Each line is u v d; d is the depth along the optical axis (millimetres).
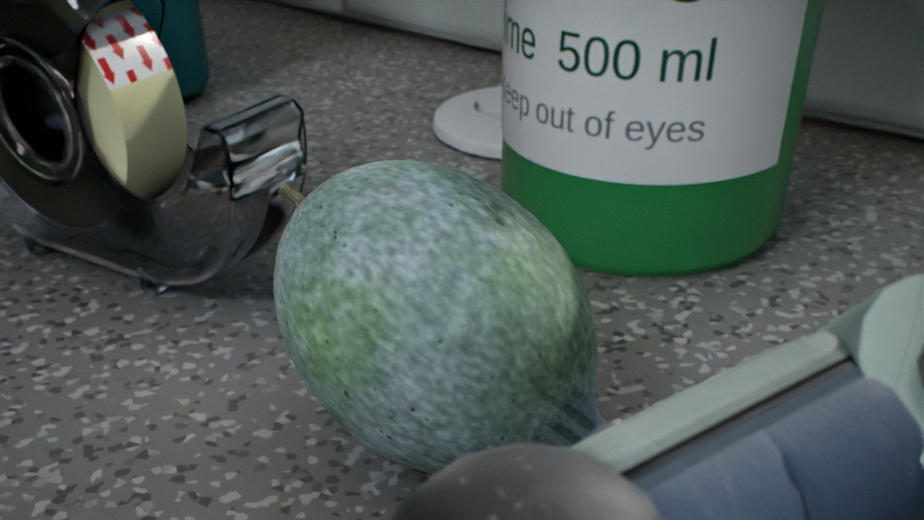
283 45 432
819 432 61
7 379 233
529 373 175
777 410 62
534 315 174
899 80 329
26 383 232
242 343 245
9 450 212
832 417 62
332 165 331
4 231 294
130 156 246
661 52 235
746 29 234
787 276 268
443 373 172
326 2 459
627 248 262
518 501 54
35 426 219
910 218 293
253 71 406
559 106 251
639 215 257
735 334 245
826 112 349
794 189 311
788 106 254
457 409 175
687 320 251
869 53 331
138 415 222
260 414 222
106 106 240
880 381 64
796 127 264
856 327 66
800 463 60
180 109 254
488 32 415
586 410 189
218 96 383
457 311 170
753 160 254
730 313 253
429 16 428
